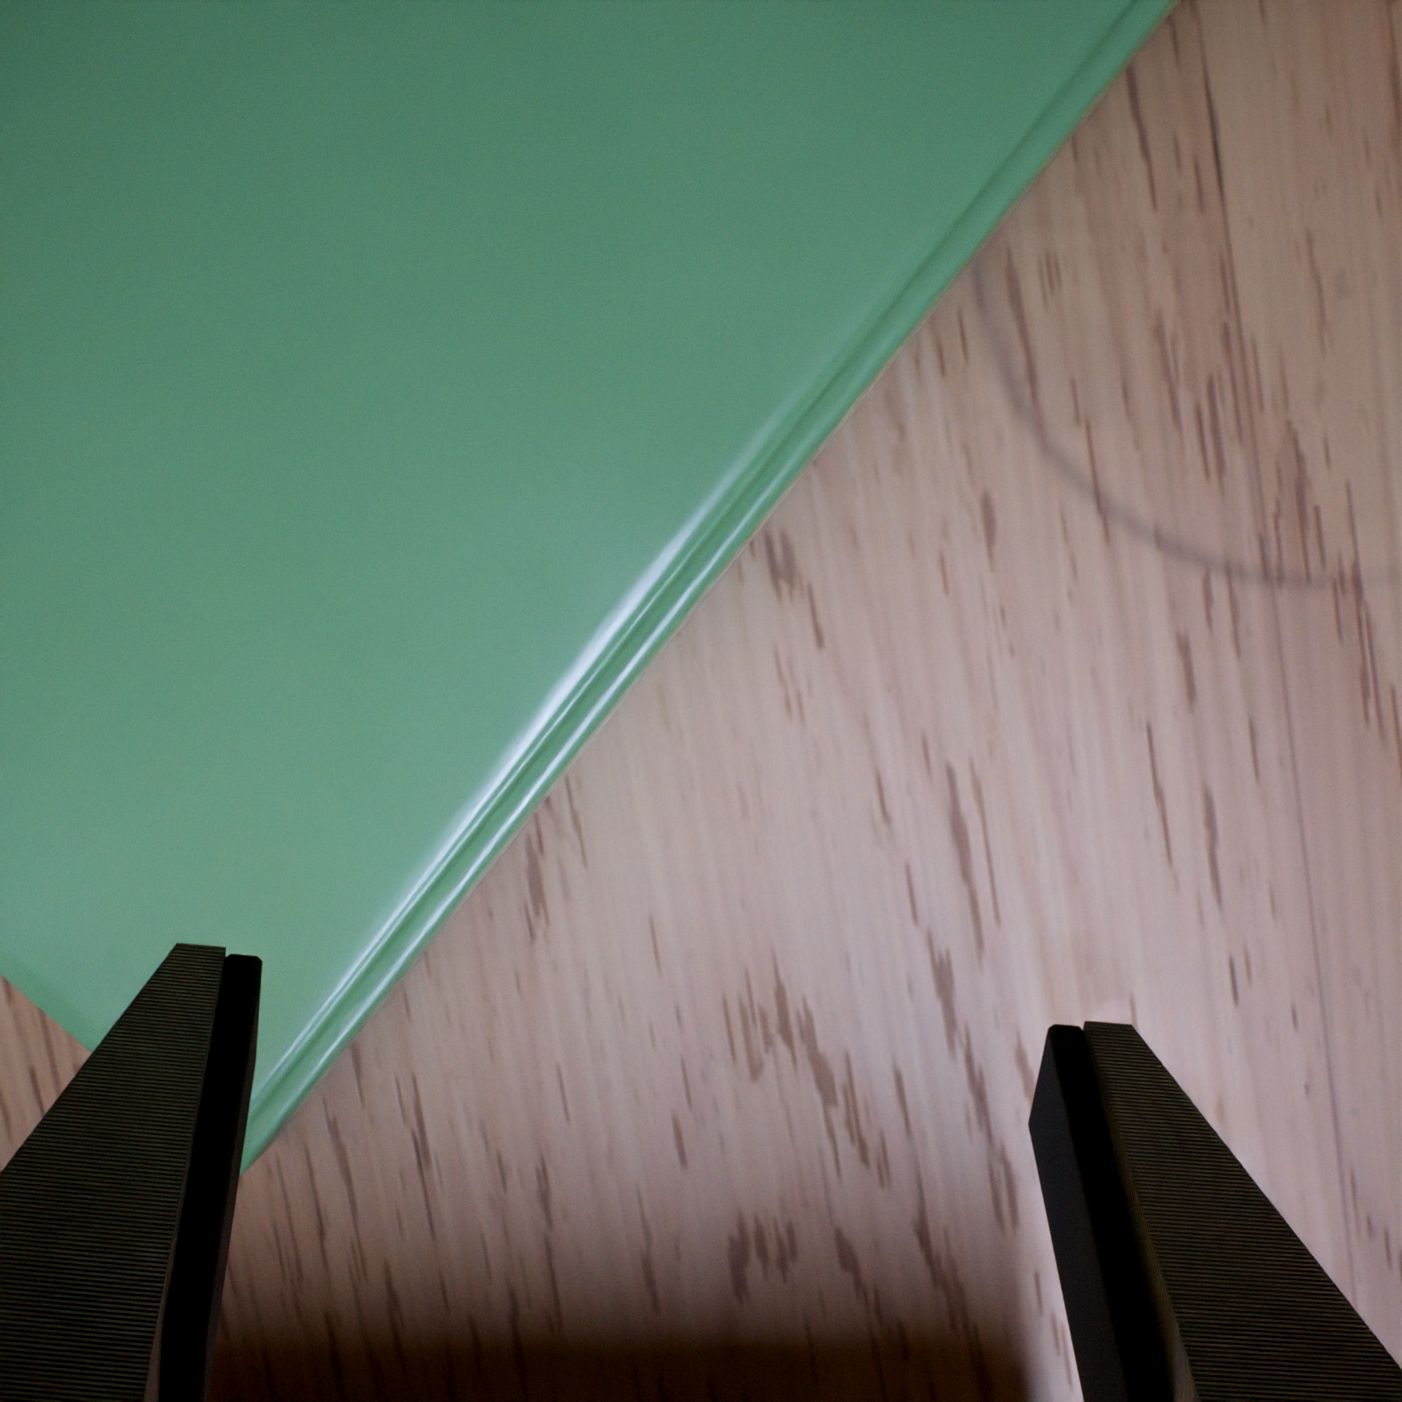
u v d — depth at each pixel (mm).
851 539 324
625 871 338
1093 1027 178
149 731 337
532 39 309
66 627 336
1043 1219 336
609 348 314
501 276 315
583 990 343
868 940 334
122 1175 152
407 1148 353
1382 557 311
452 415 320
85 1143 154
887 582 324
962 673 324
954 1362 343
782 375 311
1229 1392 146
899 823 330
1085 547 318
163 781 338
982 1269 339
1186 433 313
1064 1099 172
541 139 311
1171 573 316
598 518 319
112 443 330
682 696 332
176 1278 150
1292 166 304
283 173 318
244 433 326
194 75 318
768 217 307
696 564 318
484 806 330
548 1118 348
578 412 317
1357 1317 153
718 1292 348
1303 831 319
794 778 331
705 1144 344
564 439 318
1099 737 322
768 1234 345
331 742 332
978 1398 343
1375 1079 324
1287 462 311
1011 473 318
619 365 315
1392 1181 326
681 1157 345
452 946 346
